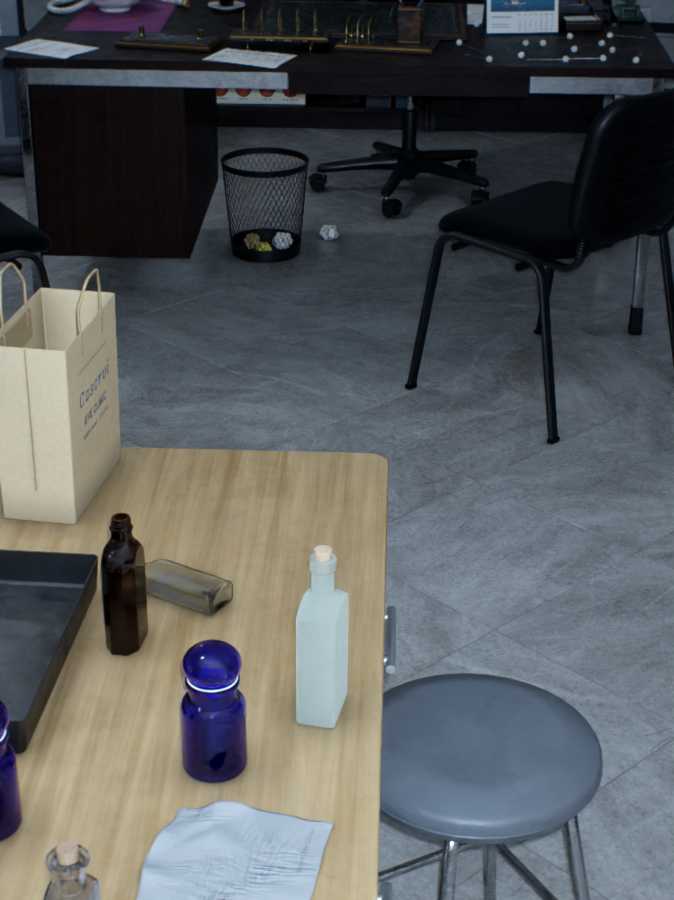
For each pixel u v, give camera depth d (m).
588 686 3.082
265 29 4.532
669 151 3.875
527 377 4.380
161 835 1.515
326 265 5.159
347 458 2.237
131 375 4.372
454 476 3.855
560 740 2.133
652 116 3.758
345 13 4.846
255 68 4.348
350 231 5.460
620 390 4.308
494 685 2.244
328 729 1.678
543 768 2.080
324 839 1.522
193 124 4.630
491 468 3.895
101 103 4.440
